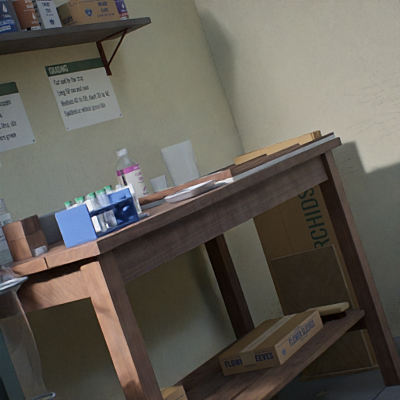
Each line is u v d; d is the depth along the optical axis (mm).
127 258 2109
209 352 3279
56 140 2899
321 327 2996
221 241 3309
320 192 3303
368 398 3023
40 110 2872
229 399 2549
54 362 2671
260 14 3618
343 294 3300
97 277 2014
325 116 3576
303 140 3296
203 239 2367
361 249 3048
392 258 3568
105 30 2995
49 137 2876
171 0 3619
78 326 2784
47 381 2632
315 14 3503
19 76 2833
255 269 3650
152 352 3030
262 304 3631
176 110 3469
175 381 3090
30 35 2662
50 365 2655
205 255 3399
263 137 3733
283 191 2756
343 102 3525
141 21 3123
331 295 3325
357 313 3029
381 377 3193
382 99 3445
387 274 3593
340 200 3009
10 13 2663
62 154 2906
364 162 3537
